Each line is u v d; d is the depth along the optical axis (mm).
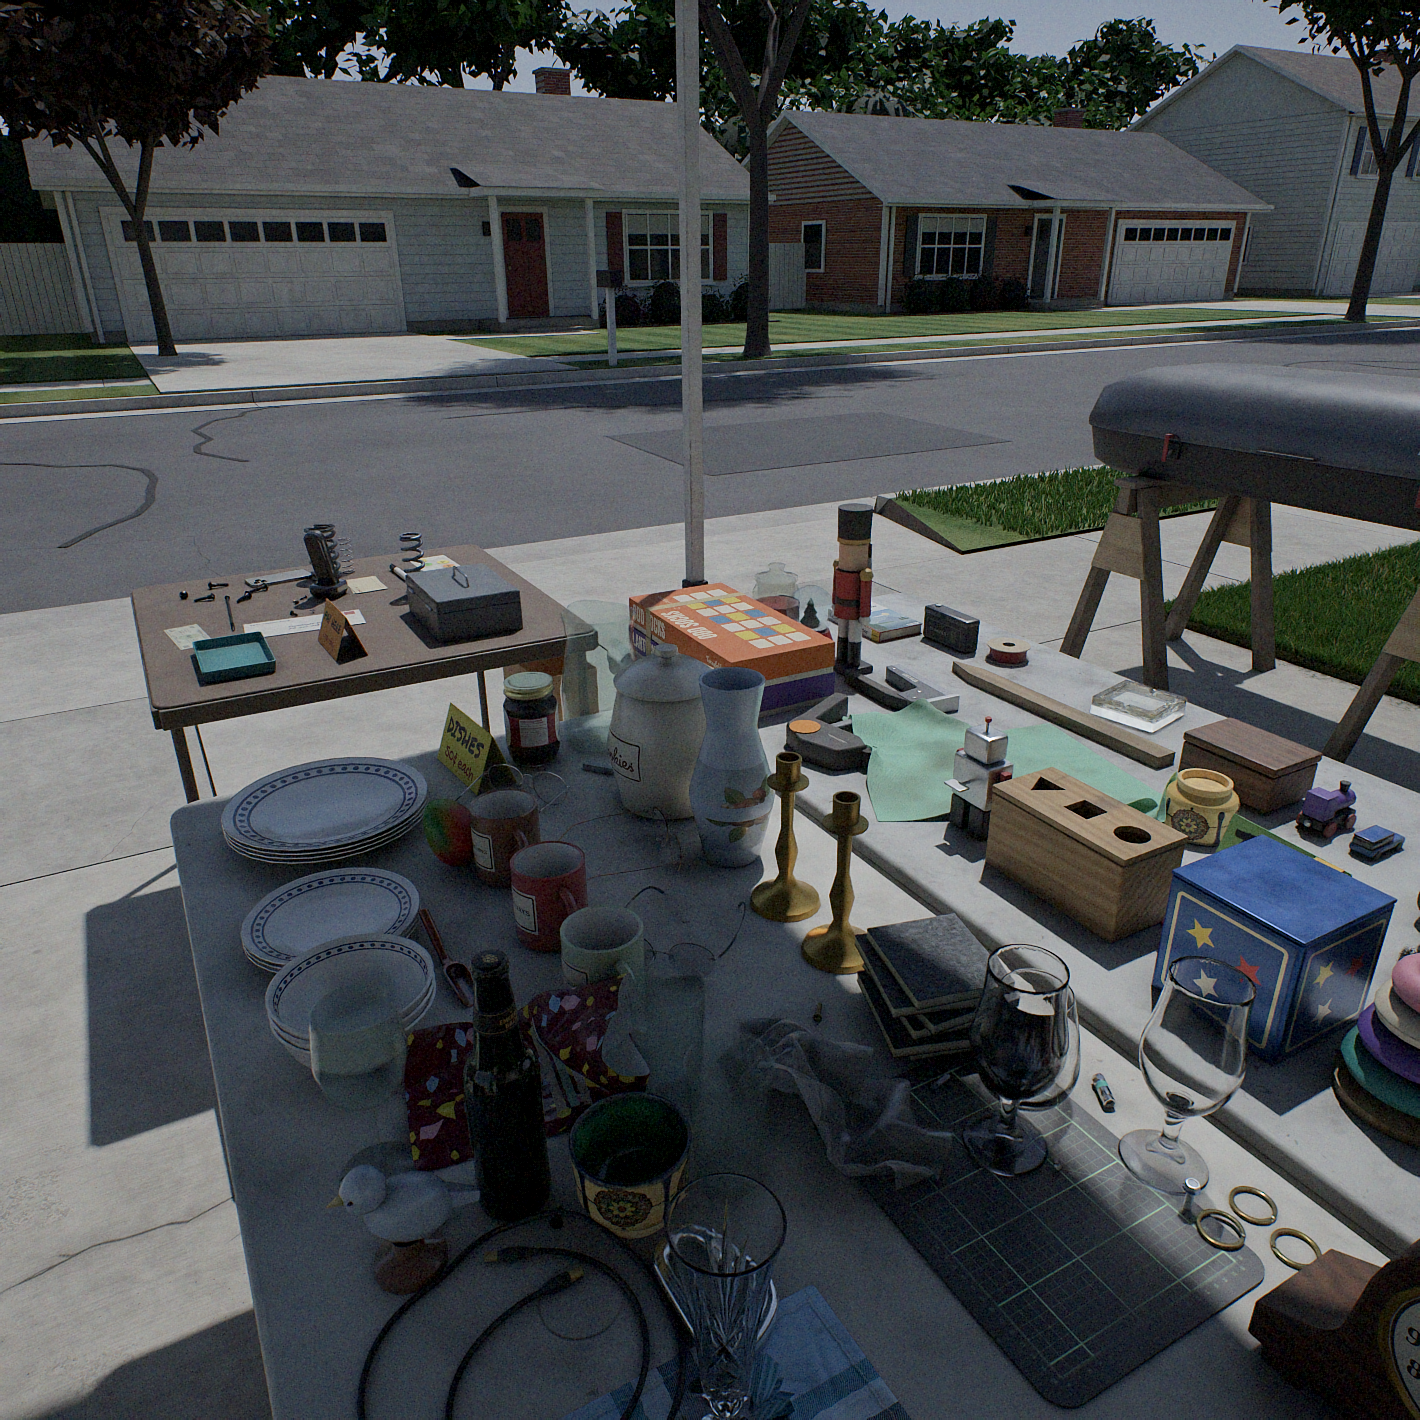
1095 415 3672
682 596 1986
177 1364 1496
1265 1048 984
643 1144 871
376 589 2502
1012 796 1248
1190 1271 784
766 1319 738
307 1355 732
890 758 1586
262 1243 815
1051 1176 865
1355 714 3026
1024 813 1236
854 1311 759
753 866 1312
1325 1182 867
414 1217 759
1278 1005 963
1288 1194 851
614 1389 708
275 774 1468
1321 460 2982
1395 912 1212
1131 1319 749
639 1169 860
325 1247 812
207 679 1953
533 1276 787
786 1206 843
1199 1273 782
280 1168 882
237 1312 1569
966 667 1886
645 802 1403
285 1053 1010
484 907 1234
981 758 1331
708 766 1256
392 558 2768
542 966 1130
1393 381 3080
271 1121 930
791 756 1175
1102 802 1232
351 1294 775
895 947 1033
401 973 1038
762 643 1742
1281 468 3101
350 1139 911
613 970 1006
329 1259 802
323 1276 788
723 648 1721
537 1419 690
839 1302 766
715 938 1174
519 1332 746
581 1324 751
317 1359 729
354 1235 821
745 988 1094
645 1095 858
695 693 1351
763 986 1097
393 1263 782
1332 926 949
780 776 1161
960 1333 743
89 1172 1812
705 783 1261
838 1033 1030
